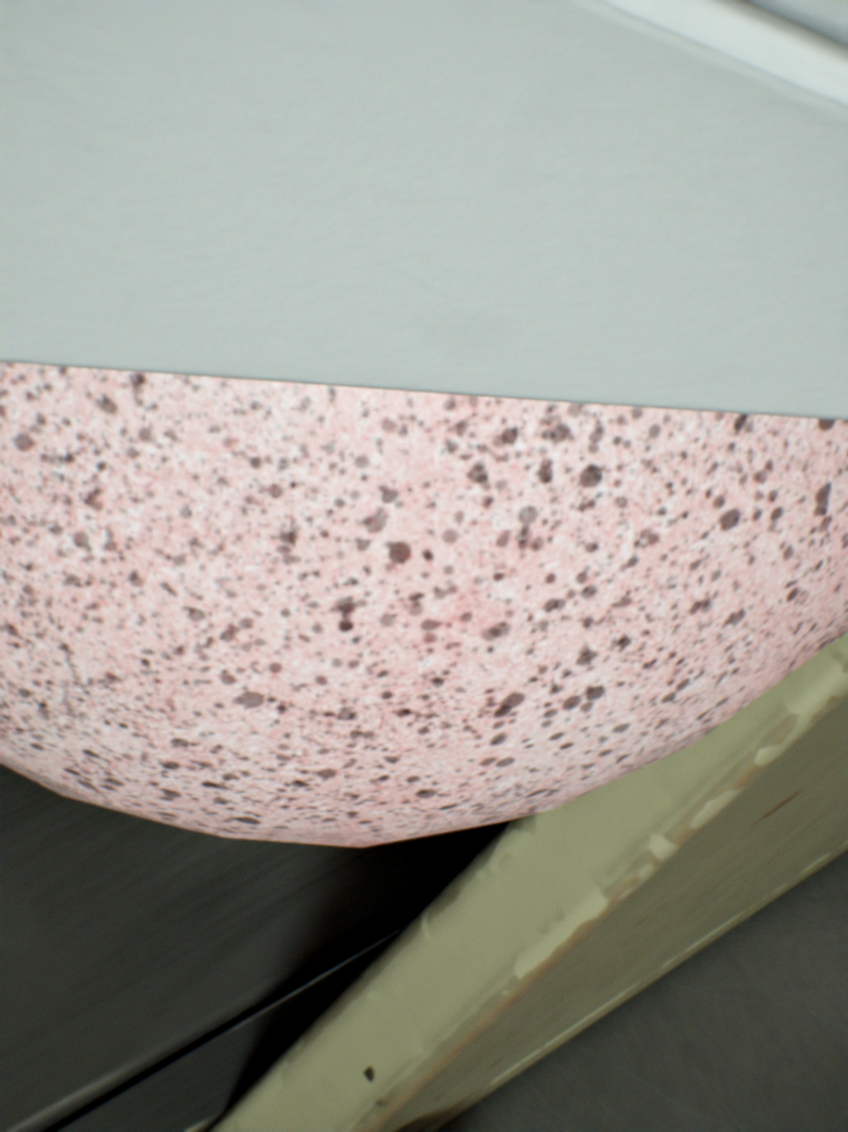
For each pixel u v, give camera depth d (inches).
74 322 2.77
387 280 2.66
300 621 4.85
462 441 4.73
